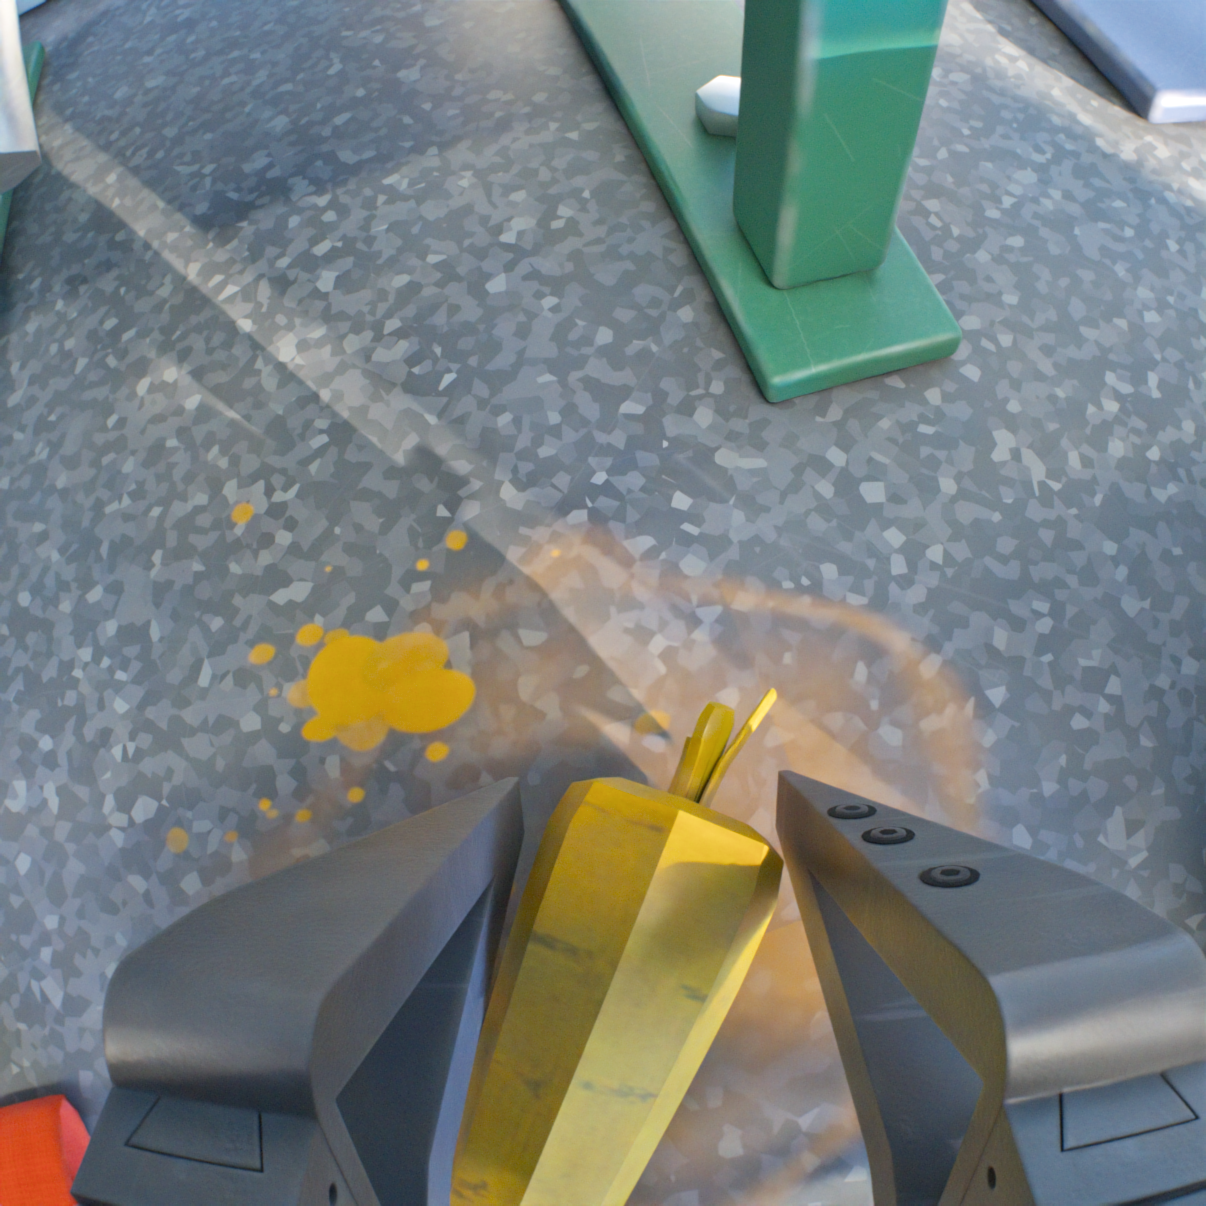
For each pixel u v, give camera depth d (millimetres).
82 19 244
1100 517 171
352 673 160
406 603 165
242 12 234
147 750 155
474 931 119
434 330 185
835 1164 132
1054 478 174
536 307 187
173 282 193
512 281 190
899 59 128
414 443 176
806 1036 140
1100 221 198
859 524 170
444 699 159
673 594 165
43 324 191
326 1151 66
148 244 198
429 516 171
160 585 166
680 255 192
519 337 184
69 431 179
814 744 156
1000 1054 67
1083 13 214
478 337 185
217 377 183
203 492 173
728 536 169
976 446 176
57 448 178
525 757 156
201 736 156
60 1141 119
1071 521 170
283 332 186
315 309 188
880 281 180
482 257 192
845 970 114
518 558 168
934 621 164
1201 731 156
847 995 111
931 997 83
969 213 197
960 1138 94
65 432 179
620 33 209
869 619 164
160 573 167
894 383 181
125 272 195
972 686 160
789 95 134
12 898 145
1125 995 68
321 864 99
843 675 160
